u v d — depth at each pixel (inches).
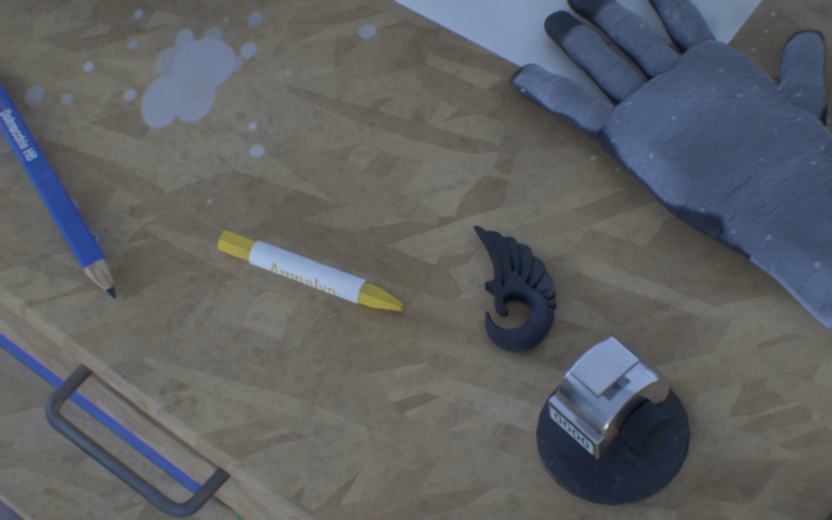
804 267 42.85
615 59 45.44
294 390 43.16
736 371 42.49
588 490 41.30
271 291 44.34
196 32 47.80
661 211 44.46
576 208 44.67
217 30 47.77
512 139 45.65
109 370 43.79
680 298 43.42
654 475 41.30
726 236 43.37
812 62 44.97
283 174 45.73
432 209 44.97
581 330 43.26
